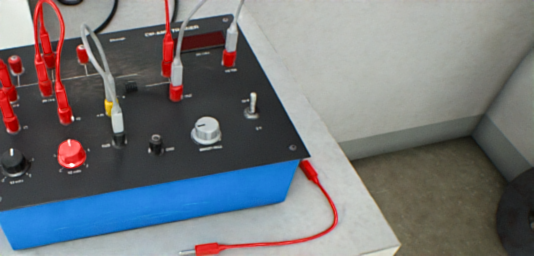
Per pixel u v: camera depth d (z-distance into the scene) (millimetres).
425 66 1159
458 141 1448
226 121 433
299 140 414
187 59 489
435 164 1399
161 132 430
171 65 462
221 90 458
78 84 475
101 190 394
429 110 1310
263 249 443
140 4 695
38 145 429
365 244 440
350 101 1209
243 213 468
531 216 1269
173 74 427
